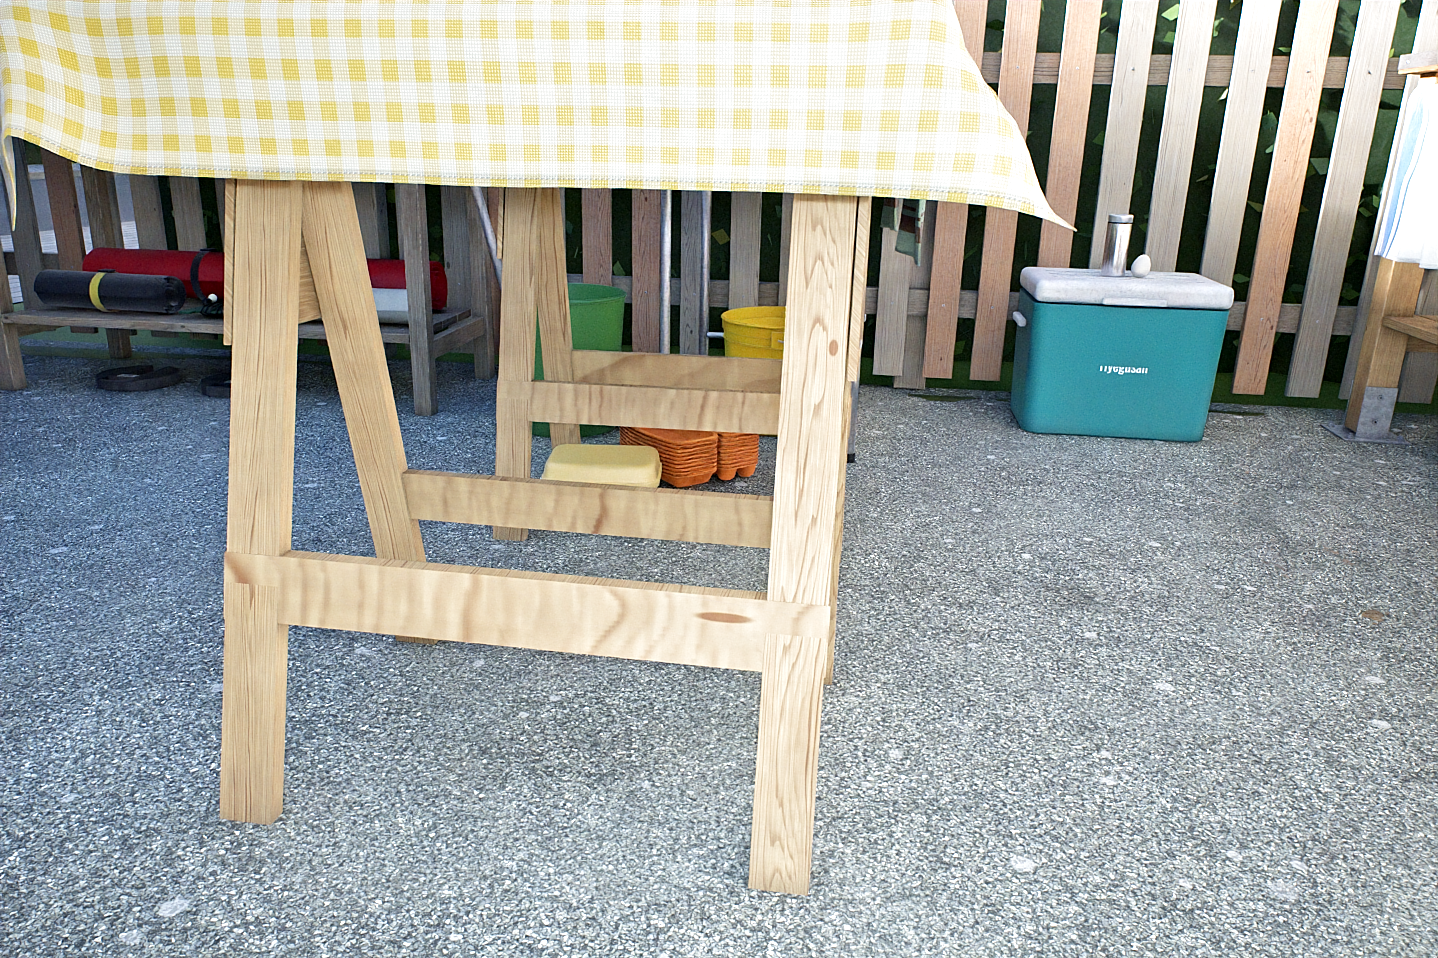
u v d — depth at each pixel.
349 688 1.308
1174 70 2.561
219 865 0.990
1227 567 1.752
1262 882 1.001
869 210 0.962
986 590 1.639
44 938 0.897
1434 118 2.101
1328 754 1.216
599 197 2.854
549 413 1.773
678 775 1.147
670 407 1.749
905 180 0.727
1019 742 1.225
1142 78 2.577
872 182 0.735
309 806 1.080
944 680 1.362
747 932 0.923
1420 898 0.985
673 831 1.054
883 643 1.459
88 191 2.950
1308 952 0.915
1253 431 2.599
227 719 1.049
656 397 1.750
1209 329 2.396
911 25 0.696
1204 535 1.894
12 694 1.277
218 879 0.972
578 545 1.779
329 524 1.847
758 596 0.965
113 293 2.631
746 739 1.218
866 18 0.701
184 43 0.771
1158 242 2.685
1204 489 2.149
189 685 1.307
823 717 1.268
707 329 2.922
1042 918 0.948
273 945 0.895
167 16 0.768
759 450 2.344
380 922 0.924
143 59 0.782
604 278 2.920
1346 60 2.520
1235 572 1.732
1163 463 2.319
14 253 3.156
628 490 1.244
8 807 1.067
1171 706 1.312
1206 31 2.526
